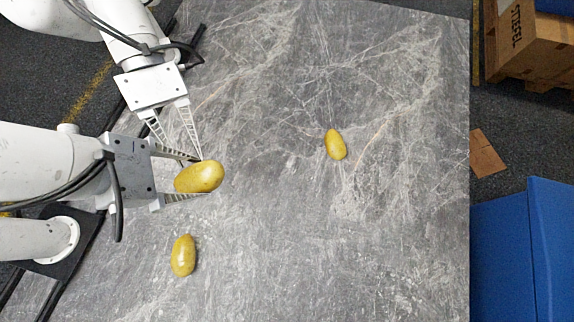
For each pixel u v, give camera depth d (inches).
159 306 24.05
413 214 27.57
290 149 30.36
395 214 27.55
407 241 26.50
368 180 28.98
